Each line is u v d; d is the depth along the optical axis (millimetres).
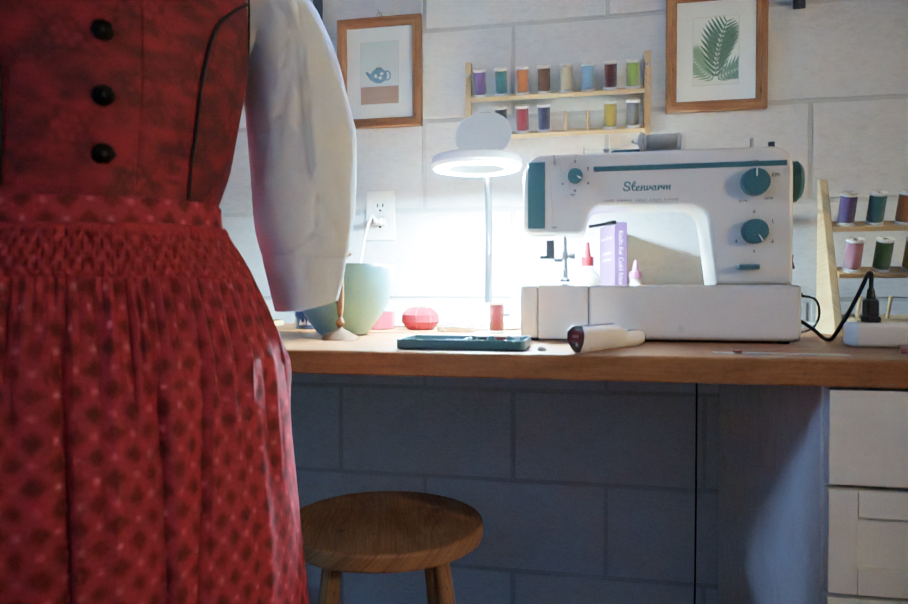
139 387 544
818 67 1427
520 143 1552
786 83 1440
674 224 1489
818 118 1428
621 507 1520
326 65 715
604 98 1514
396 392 1619
